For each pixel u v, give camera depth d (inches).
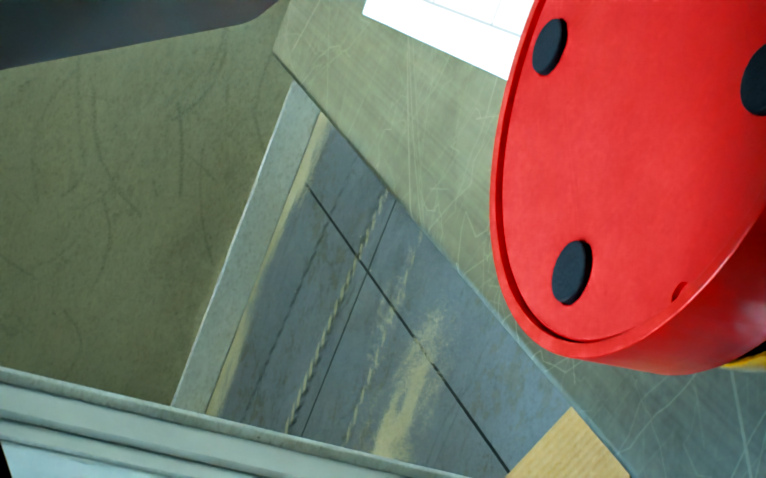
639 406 11.79
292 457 81.40
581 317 8.29
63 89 132.18
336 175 129.67
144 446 75.42
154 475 73.86
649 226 7.90
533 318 8.81
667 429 11.36
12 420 73.16
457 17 16.89
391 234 114.73
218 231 140.38
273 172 139.18
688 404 11.20
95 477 72.83
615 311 7.98
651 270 7.77
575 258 8.44
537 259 8.94
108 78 132.85
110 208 136.97
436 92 17.30
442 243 16.02
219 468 76.74
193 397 144.95
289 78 137.06
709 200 7.45
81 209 136.31
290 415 124.25
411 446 101.46
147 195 137.44
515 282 9.18
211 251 140.88
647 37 8.46
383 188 118.80
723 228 7.28
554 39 9.43
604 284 8.16
